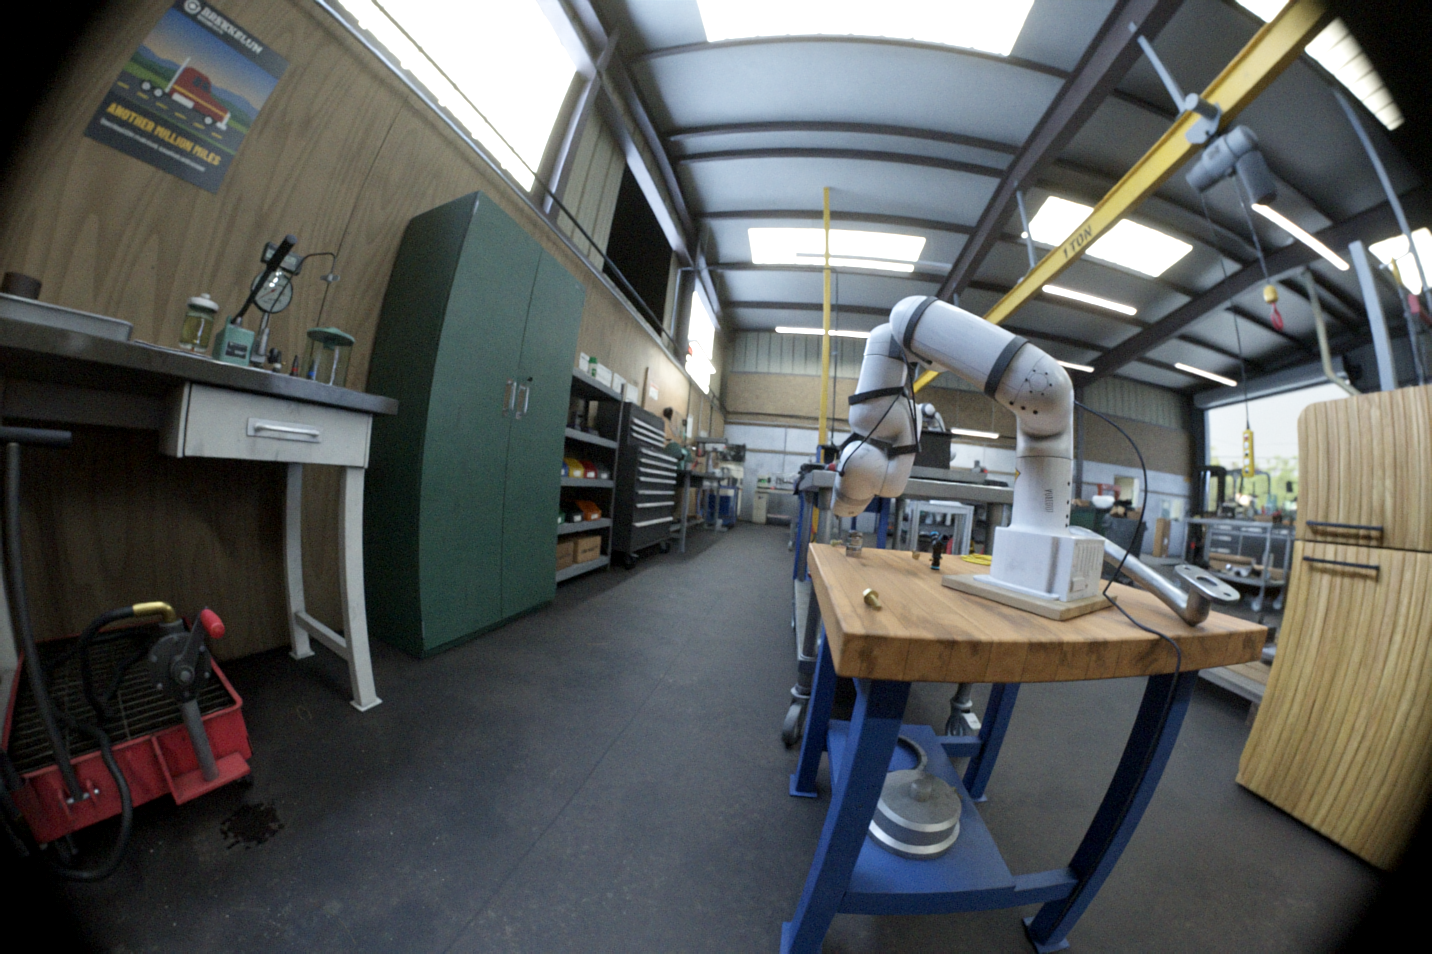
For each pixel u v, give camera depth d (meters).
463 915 0.348
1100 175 2.628
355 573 0.795
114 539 0.348
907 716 1.112
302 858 0.304
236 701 0.390
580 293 1.942
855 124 3.303
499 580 1.556
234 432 0.456
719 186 4.780
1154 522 6.805
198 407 0.373
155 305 0.389
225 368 0.404
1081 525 4.869
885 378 0.579
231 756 0.337
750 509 9.163
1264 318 2.904
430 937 0.288
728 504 7.481
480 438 1.388
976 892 0.311
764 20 2.118
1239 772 0.373
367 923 0.262
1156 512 6.790
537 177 1.855
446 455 1.223
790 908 0.455
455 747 0.759
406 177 1.110
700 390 6.513
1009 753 0.834
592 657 1.444
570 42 1.825
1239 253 2.309
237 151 0.448
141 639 0.365
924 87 2.544
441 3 0.893
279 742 0.519
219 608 0.661
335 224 0.893
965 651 0.279
